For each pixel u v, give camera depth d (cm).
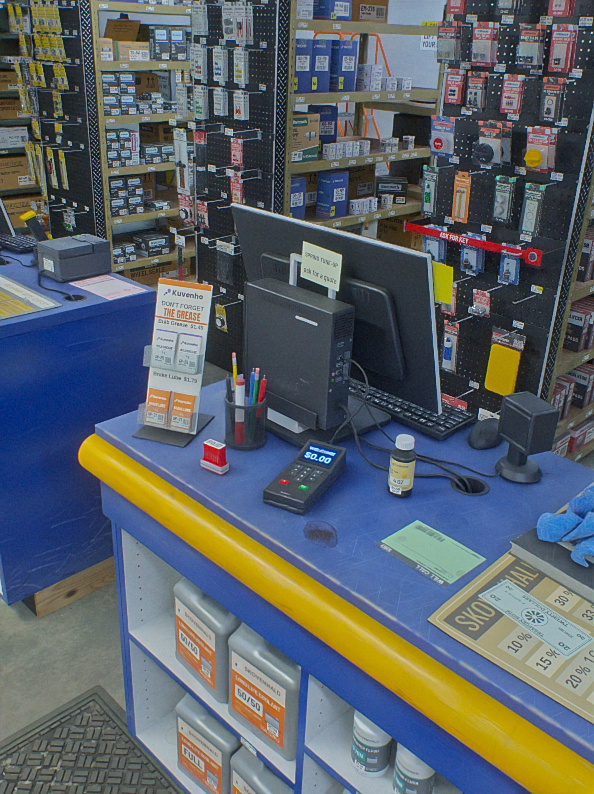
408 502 136.2
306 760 142.2
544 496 139.8
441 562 120.9
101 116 470.4
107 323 230.2
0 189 548.9
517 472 143.2
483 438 154.5
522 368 298.4
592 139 255.9
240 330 416.1
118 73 468.6
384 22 425.1
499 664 101.5
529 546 121.4
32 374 217.9
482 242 275.3
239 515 130.5
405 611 110.5
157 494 141.6
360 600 113.0
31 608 252.0
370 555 122.0
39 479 231.5
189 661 167.9
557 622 109.2
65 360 224.1
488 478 144.7
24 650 237.0
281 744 149.4
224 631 154.0
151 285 545.5
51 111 489.9
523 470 143.5
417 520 131.2
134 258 520.9
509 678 99.7
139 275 540.6
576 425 347.4
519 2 249.6
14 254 268.7
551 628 108.0
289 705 143.8
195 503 137.4
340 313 139.0
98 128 470.3
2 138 537.4
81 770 199.5
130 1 459.7
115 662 234.0
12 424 218.7
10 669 229.9
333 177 397.0
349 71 379.8
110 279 246.8
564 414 327.7
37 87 486.5
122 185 497.0
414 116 478.9
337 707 144.0
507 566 120.4
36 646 238.7
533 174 272.4
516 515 133.8
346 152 397.2
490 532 128.9
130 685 188.6
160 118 497.6
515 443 141.9
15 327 209.4
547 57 257.9
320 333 140.9
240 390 147.0
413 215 485.5
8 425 217.8
